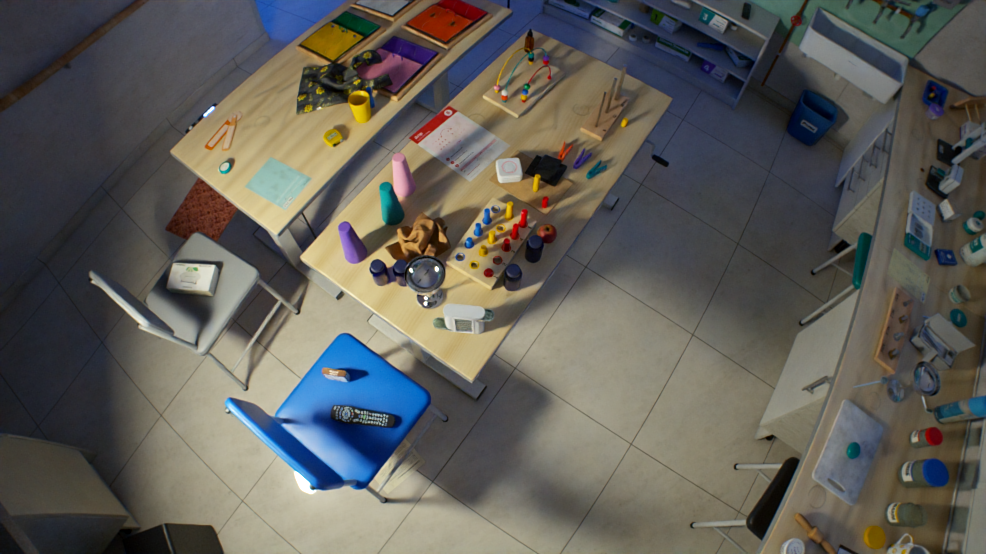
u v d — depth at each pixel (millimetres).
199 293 1918
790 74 2798
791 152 2854
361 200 1781
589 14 3120
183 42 2623
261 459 2112
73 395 2183
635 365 2308
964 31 1962
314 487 1310
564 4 3157
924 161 1894
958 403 1324
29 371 2225
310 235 2564
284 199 1712
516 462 2133
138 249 2540
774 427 1961
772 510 1568
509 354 2328
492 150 1871
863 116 2634
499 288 1649
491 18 2110
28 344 2289
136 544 1547
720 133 2888
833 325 1820
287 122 1860
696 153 2816
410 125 2866
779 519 1302
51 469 1608
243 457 2111
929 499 1298
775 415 1918
